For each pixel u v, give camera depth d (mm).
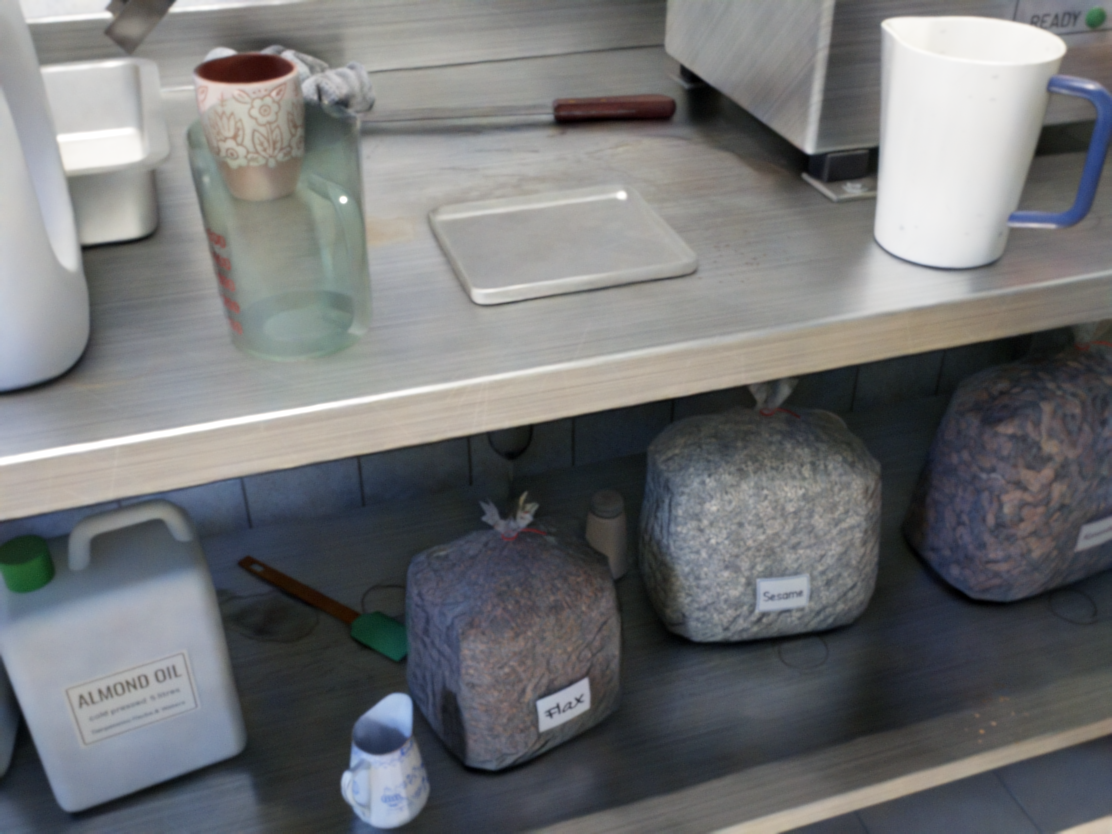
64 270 666
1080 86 739
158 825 1083
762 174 971
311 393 680
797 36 900
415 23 1193
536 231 866
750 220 891
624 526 1341
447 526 1458
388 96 1141
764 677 1243
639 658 1266
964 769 1160
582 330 744
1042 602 1343
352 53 1189
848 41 875
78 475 640
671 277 809
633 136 1047
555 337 737
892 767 1143
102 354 717
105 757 1065
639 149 1019
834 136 916
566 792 1116
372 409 679
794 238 864
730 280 805
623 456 1587
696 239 862
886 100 815
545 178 962
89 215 827
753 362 754
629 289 793
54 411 663
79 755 1050
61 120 1018
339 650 1275
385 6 1174
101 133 1032
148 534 1053
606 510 1317
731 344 740
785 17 913
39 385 686
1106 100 733
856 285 799
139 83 1015
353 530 1451
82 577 1004
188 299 779
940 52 832
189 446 653
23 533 1387
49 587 993
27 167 616
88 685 1014
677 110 1108
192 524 1080
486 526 1458
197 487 1430
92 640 992
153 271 814
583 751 1158
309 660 1262
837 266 824
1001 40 818
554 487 1527
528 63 1235
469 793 1115
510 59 1247
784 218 894
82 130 1027
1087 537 1308
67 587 993
